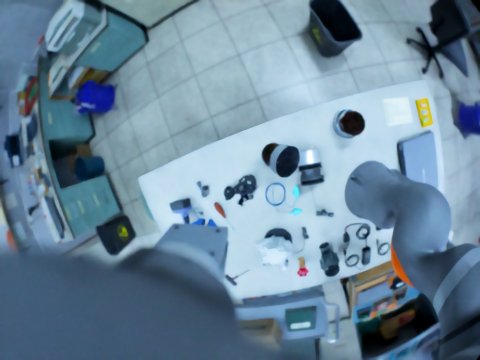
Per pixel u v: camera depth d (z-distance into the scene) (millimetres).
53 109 1188
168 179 826
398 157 562
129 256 89
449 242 417
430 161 488
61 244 1469
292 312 796
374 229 659
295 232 749
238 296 918
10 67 614
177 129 1551
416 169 520
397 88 489
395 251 317
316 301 772
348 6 893
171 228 208
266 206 750
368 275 695
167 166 811
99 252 2385
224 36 1248
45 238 1286
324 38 867
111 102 1548
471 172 830
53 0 429
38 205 1277
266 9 1098
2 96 754
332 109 596
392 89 499
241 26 1193
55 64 966
